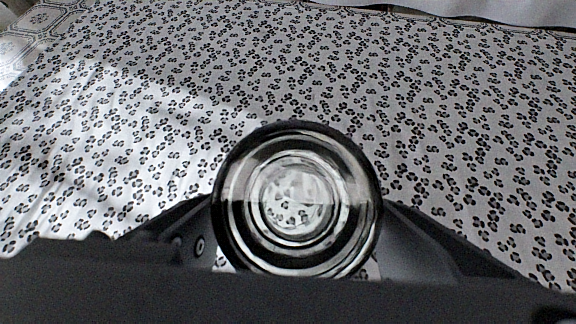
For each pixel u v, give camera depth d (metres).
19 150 0.323
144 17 0.465
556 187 0.284
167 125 0.339
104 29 0.449
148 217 0.276
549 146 0.311
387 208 0.077
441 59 0.394
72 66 0.401
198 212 0.072
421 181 0.291
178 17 0.463
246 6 0.477
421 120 0.335
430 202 0.278
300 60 0.398
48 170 0.307
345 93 0.362
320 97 0.359
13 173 0.306
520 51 0.400
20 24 0.463
